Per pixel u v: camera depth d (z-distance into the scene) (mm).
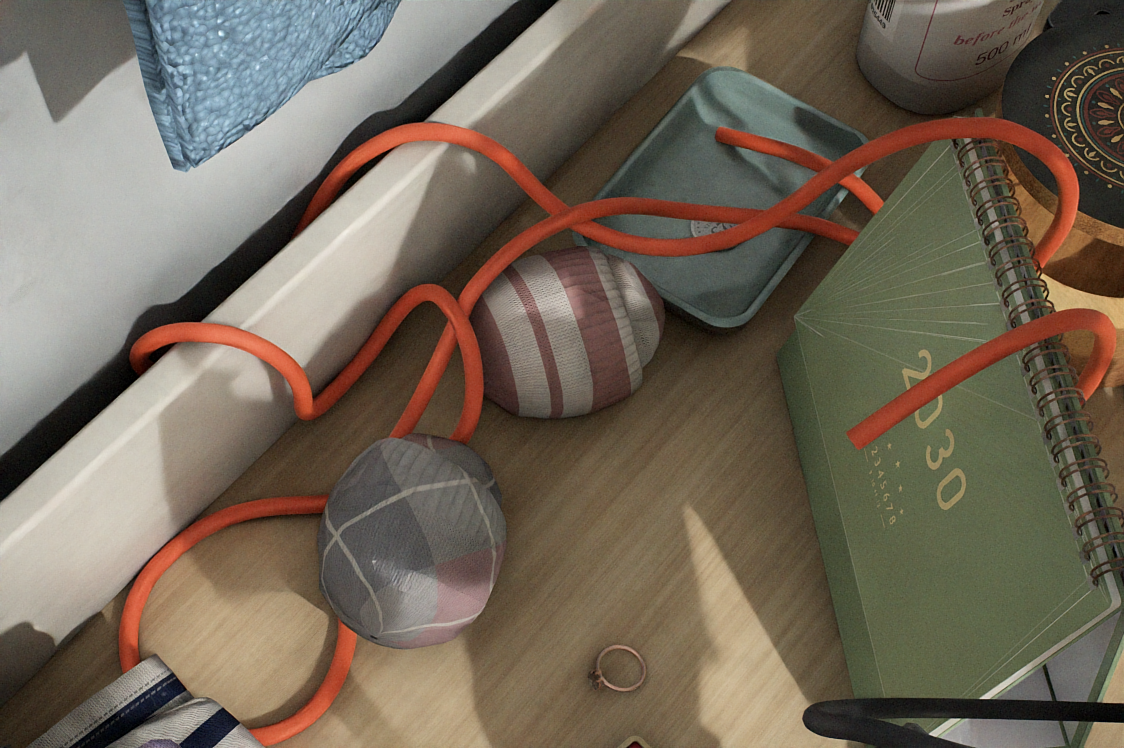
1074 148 655
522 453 694
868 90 804
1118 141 657
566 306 661
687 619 658
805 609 662
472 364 656
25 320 568
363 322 694
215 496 674
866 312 642
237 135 385
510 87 682
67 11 497
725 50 814
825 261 751
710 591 665
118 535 626
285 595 658
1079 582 512
